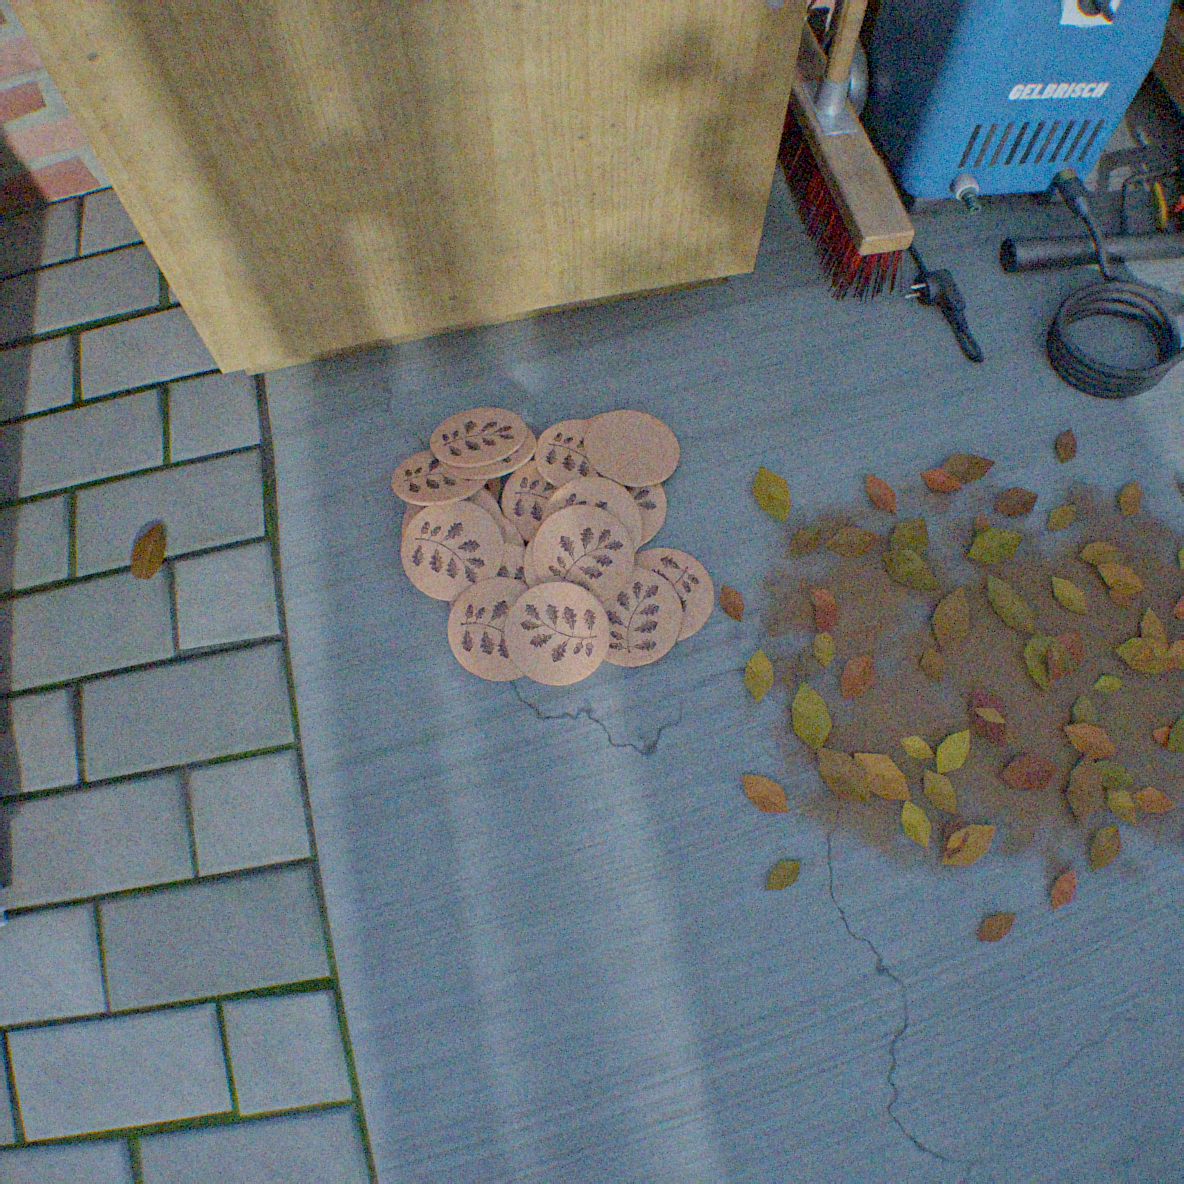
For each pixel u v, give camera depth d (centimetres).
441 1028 84.3
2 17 92.4
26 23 55.2
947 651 96.3
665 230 91.5
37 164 112.4
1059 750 92.6
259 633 97.4
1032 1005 84.7
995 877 89.0
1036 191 114.5
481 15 64.7
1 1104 80.6
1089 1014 84.3
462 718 94.4
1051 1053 83.1
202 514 102.1
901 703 94.4
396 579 99.4
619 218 88.5
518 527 99.3
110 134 65.7
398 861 89.6
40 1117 80.3
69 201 118.1
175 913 87.5
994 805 90.8
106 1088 81.6
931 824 90.8
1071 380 107.1
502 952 86.8
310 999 85.1
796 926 87.6
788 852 90.0
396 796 91.7
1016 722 93.7
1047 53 91.2
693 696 95.2
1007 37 89.2
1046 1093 81.8
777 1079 82.8
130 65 60.8
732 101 77.5
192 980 85.4
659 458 102.3
